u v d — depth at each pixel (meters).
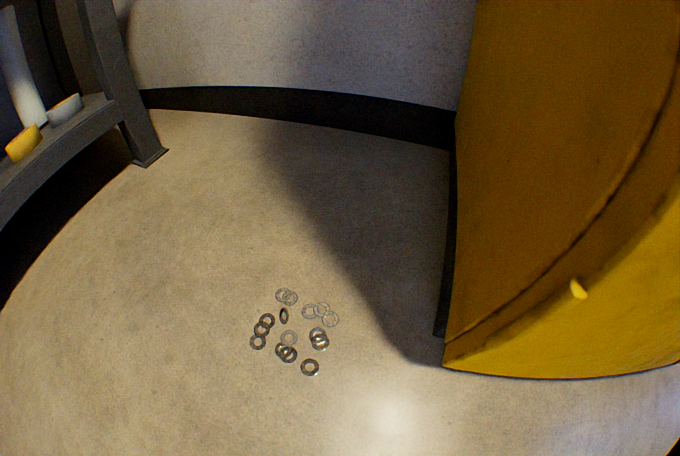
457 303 0.178
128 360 0.203
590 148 0.059
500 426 0.142
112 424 0.127
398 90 0.488
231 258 0.337
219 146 0.577
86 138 0.355
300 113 0.623
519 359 0.103
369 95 0.523
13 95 0.276
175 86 0.737
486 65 0.239
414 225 0.373
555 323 0.066
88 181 0.505
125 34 0.643
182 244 0.354
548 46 0.090
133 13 0.563
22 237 0.330
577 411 0.112
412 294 0.287
